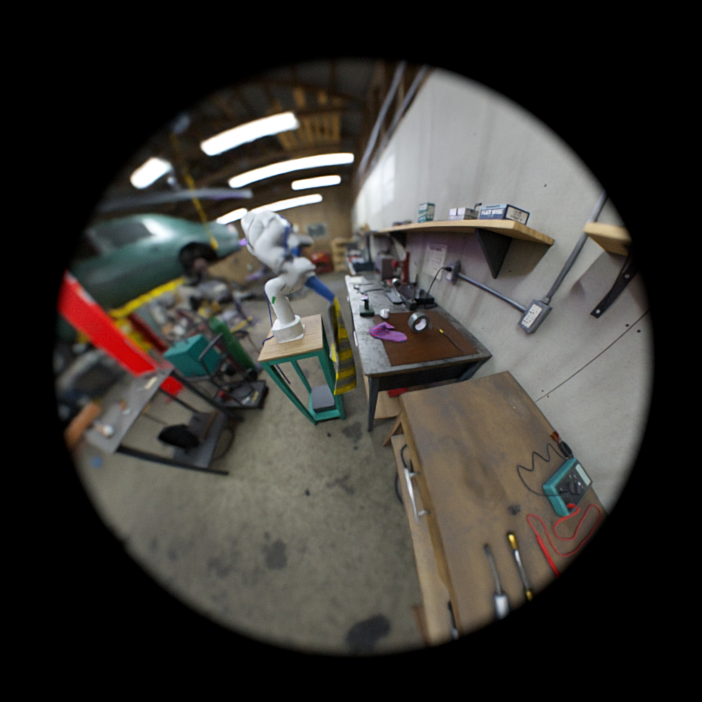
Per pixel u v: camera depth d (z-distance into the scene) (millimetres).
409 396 429
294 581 388
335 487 850
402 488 544
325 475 915
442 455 293
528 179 171
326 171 3174
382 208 1486
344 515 708
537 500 152
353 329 2085
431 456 296
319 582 396
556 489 134
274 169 1404
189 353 736
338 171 3211
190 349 746
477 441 297
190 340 816
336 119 1061
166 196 679
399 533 596
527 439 259
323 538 598
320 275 5521
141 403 417
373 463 964
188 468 563
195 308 3923
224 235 1907
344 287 3938
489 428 314
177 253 1330
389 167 953
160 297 2546
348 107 823
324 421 1248
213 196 1130
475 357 519
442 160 424
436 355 545
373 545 558
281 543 554
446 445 308
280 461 985
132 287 929
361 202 2537
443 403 397
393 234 1104
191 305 3811
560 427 231
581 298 167
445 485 242
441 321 730
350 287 1227
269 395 1478
